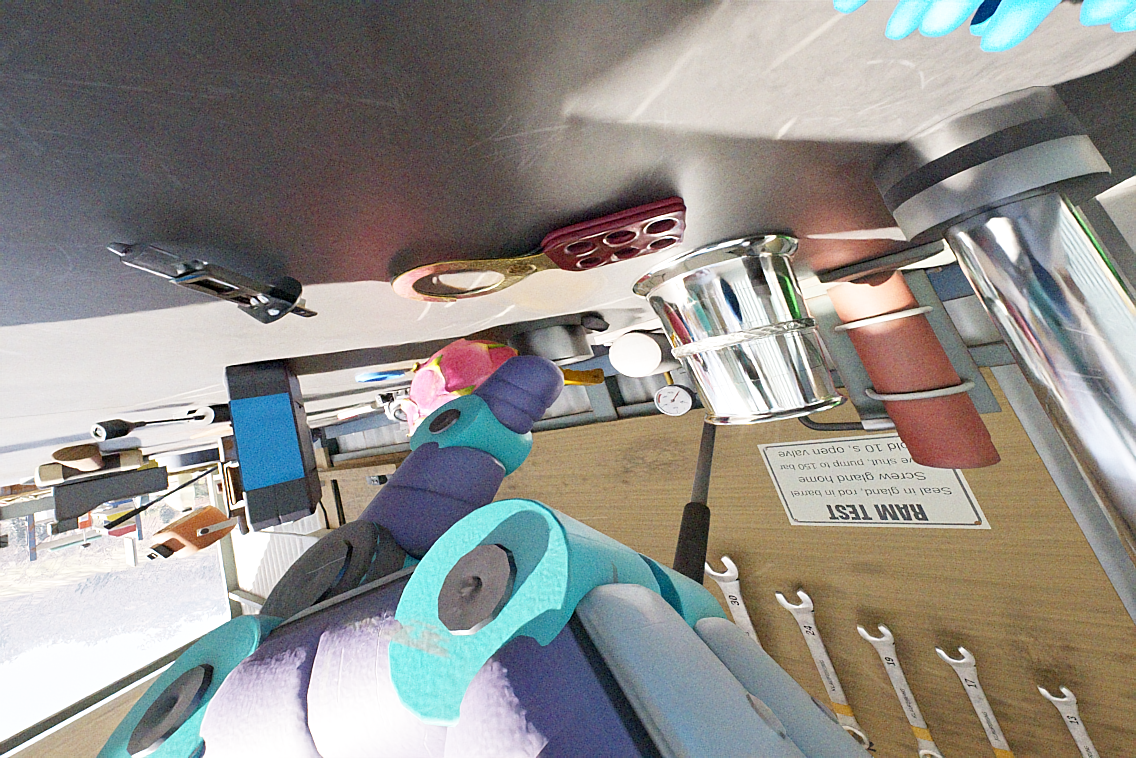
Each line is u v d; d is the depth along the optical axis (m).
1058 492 0.437
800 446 0.577
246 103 0.063
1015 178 0.107
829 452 0.557
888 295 0.355
